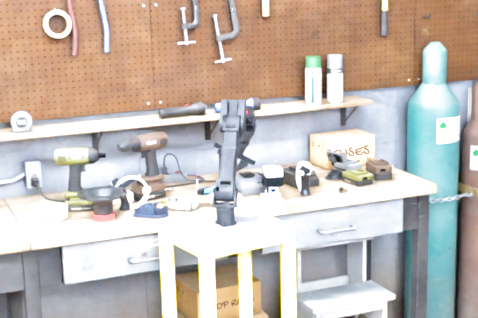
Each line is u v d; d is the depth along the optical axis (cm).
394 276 448.7
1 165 367.5
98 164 382.2
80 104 371.7
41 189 375.5
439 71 413.4
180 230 313.9
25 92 362.6
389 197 366.6
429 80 415.2
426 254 382.7
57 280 326.4
